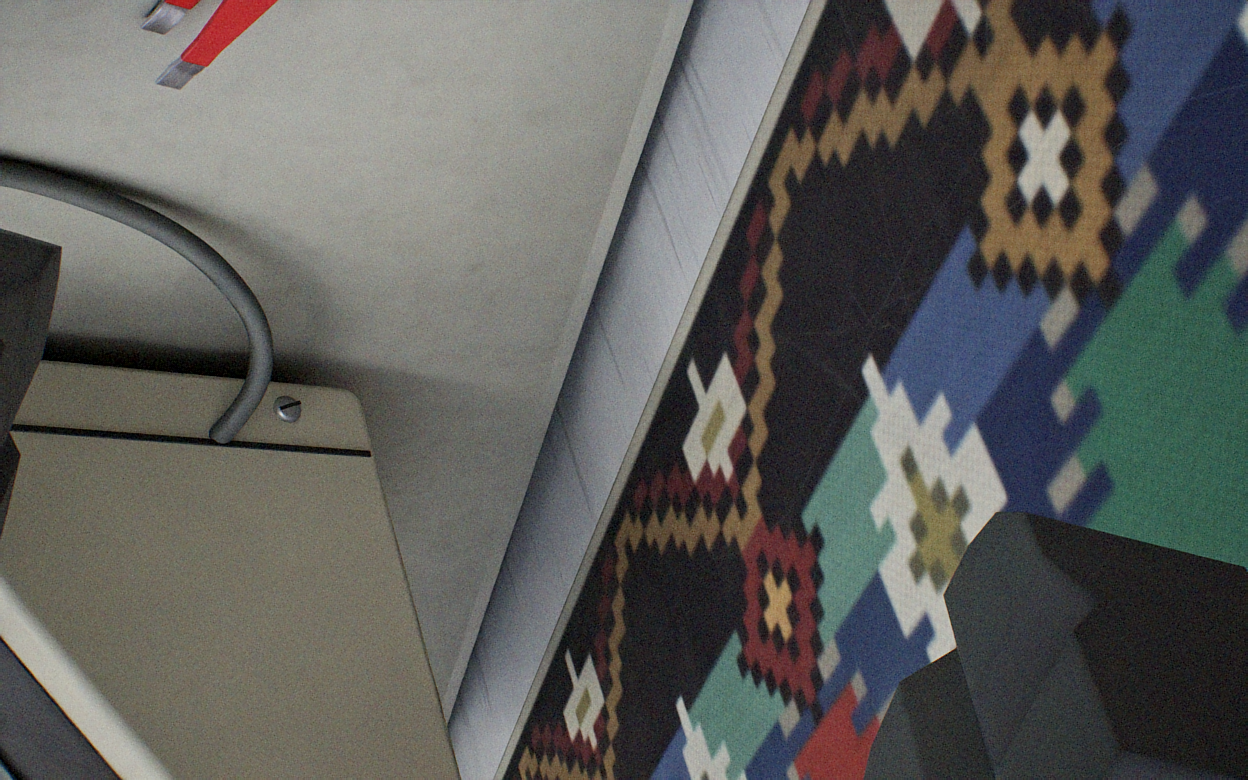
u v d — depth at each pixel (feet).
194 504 1.080
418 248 1.135
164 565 1.046
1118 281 0.732
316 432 1.160
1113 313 0.738
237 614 1.054
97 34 0.916
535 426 1.348
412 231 1.120
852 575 0.980
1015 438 0.817
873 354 0.928
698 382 1.140
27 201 1.000
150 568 1.040
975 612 0.252
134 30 0.921
